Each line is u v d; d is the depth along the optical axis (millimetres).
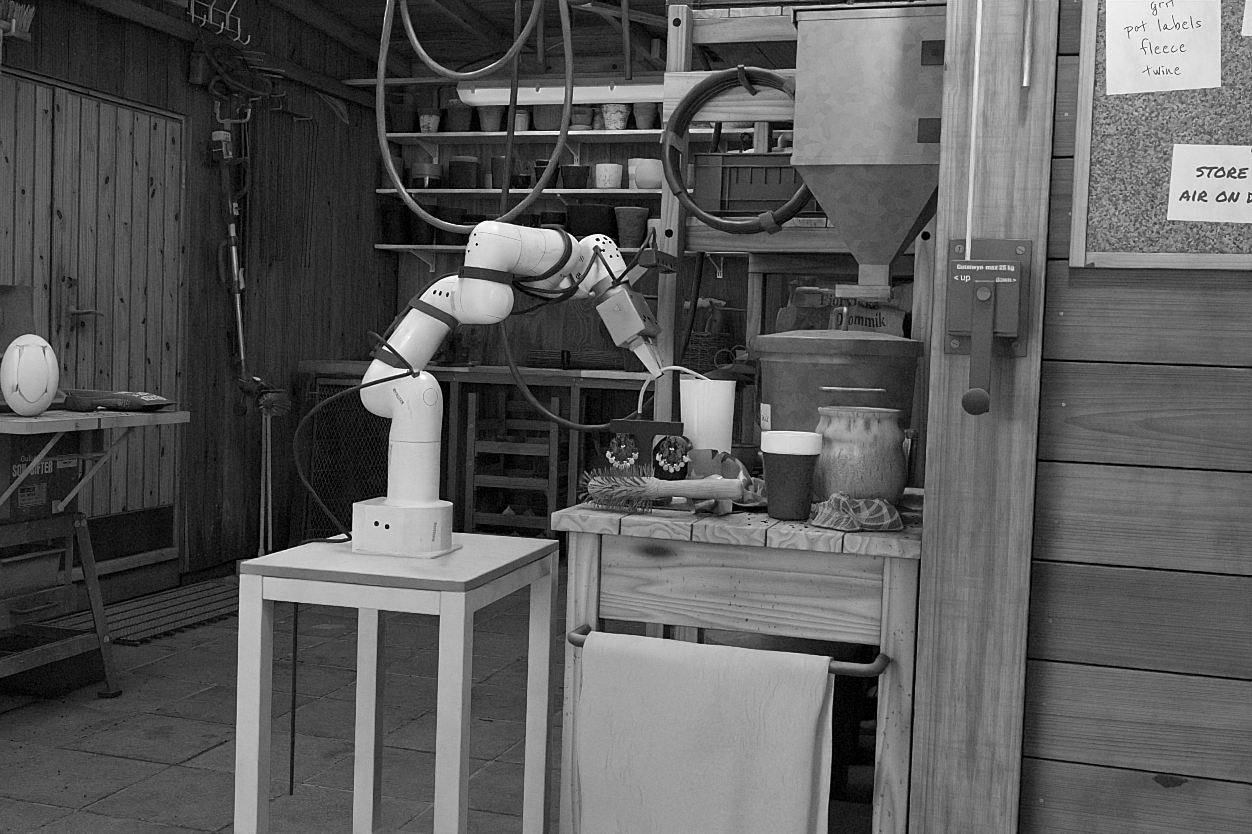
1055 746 1609
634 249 6742
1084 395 1585
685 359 6546
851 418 1899
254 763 1979
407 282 7450
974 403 1371
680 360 2755
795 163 1830
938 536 1553
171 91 5494
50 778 3276
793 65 2932
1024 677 1532
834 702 2603
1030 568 1566
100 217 5159
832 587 1777
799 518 1862
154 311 5496
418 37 6926
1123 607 1581
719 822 1730
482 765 3495
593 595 1866
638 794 1763
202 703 3976
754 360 2830
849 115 1808
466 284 2175
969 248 1486
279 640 4815
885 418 1900
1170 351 1556
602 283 2302
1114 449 1578
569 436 7199
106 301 5215
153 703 3957
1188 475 1556
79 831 2943
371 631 2357
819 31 1816
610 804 1774
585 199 7126
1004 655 1535
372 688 2361
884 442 1896
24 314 4404
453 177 7042
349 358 6994
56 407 3800
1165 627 1568
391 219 7127
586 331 7150
